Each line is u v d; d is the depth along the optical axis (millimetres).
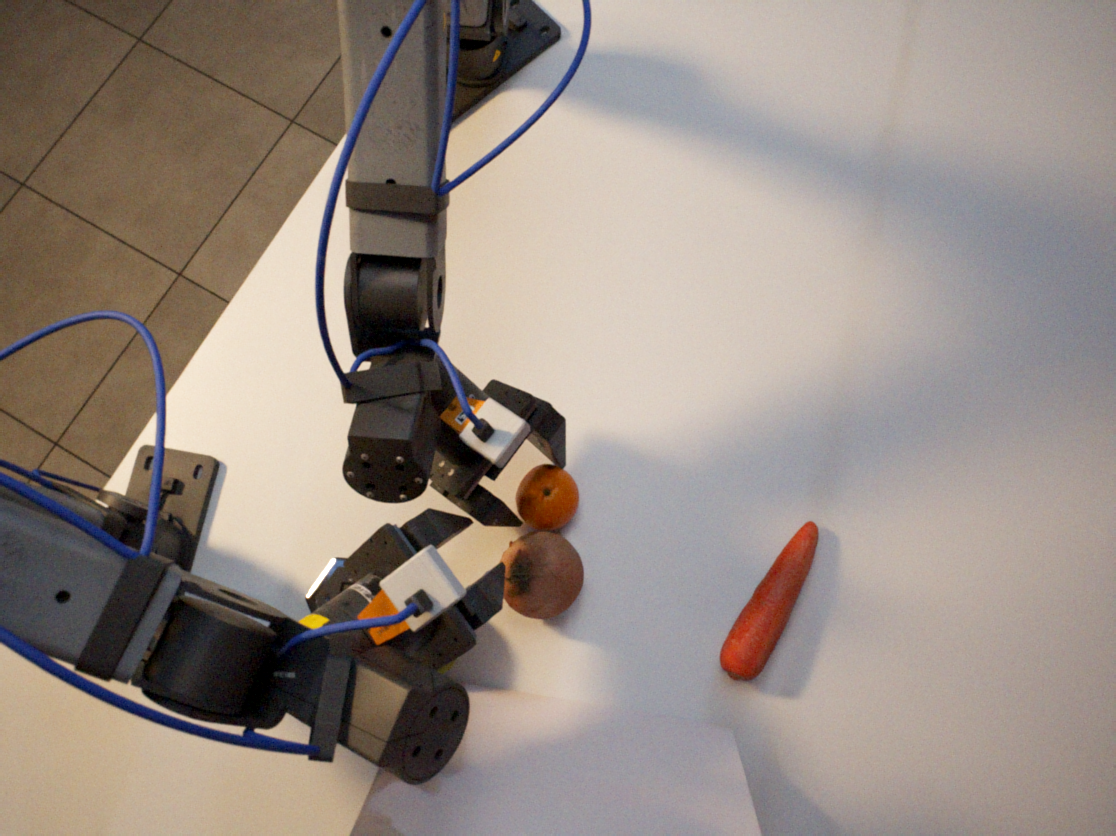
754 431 816
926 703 758
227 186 1749
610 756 675
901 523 797
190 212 1734
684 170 882
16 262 1702
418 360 617
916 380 831
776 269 857
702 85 906
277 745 419
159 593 432
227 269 1705
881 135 896
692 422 817
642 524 793
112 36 1831
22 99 1791
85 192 1741
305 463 801
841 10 932
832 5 934
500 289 847
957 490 805
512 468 803
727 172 882
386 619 449
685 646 767
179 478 786
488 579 614
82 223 1724
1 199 1735
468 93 888
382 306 578
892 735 751
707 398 823
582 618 771
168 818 725
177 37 1833
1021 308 851
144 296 1689
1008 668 766
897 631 773
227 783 733
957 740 751
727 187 878
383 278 574
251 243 1720
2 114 1782
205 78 1810
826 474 807
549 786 625
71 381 1644
